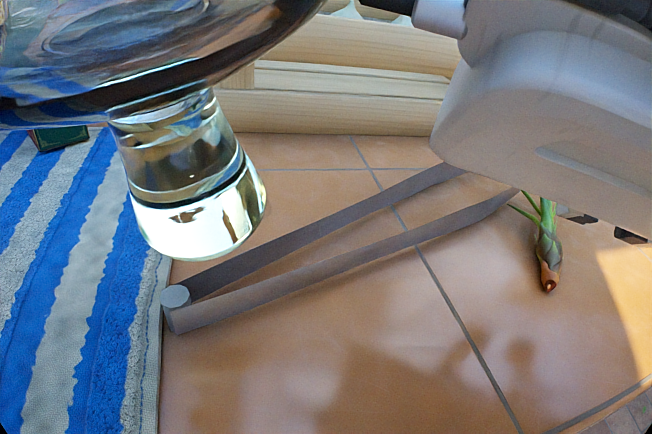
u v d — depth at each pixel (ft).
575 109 0.212
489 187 0.919
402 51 0.909
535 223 0.815
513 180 0.386
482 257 0.688
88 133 0.777
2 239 0.517
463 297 0.597
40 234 0.542
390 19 1.748
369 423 0.410
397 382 0.459
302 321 0.514
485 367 0.492
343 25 0.829
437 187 0.877
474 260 0.677
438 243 0.703
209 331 0.478
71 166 0.702
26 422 0.320
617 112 0.196
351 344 0.495
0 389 0.337
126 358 0.411
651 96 0.186
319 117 0.981
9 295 0.441
